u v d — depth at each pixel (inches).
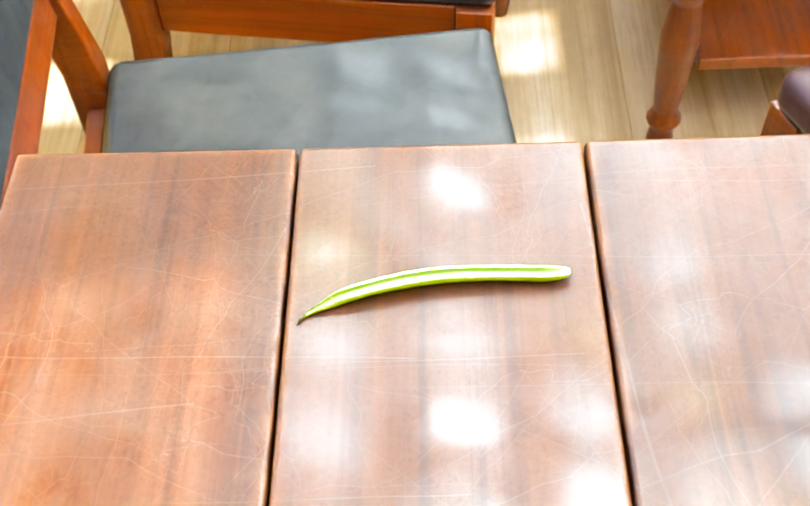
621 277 18.62
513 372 17.53
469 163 20.43
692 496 16.10
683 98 63.93
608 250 19.00
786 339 17.72
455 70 44.17
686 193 19.73
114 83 44.60
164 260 19.28
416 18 50.24
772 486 16.15
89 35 44.38
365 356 17.84
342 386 17.50
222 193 20.22
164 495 16.46
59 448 17.04
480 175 20.22
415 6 49.72
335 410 17.23
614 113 63.44
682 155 20.31
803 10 58.59
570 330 17.99
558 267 18.48
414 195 19.99
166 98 43.85
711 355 17.58
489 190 19.98
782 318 17.97
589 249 19.03
